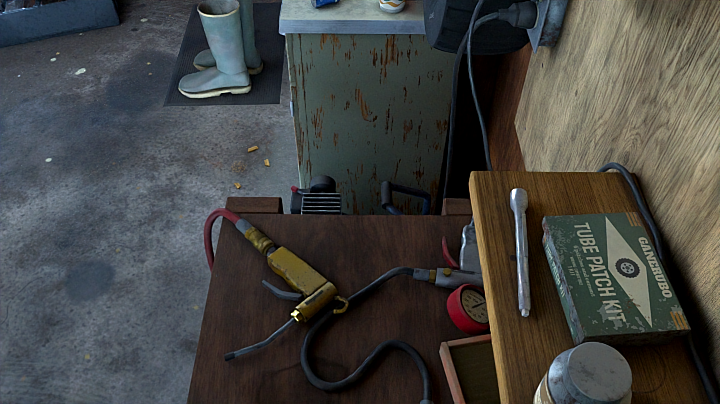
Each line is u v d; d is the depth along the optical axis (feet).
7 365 5.343
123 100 7.814
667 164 1.626
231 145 7.253
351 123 5.121
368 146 5.321
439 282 2.747
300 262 2.824
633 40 1.833
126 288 5.904
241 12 7.384
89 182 6.847
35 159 7.094
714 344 1.389
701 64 1.454
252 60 7.963
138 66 8.301
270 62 8.334
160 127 7.466
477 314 2.612
